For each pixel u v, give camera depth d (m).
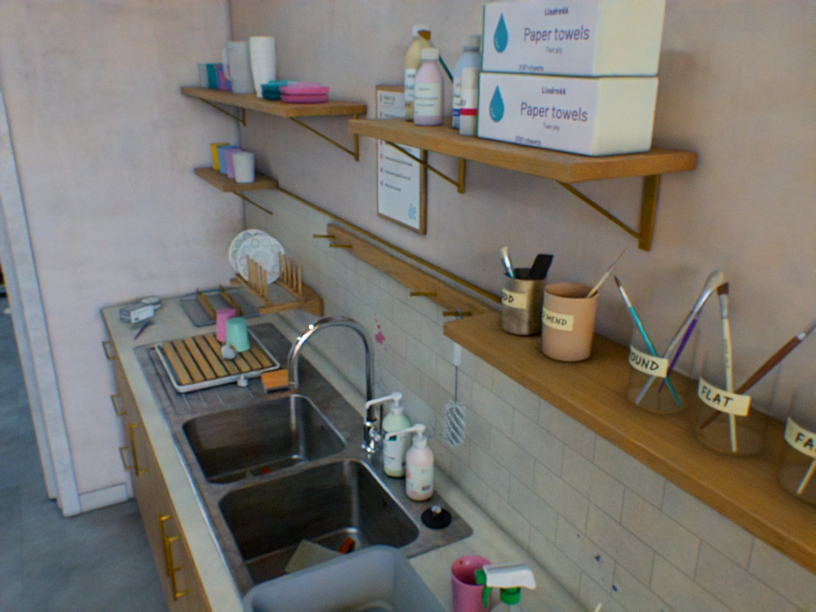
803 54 0.772
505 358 1.042
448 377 1.592
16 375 4.250
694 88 0.902
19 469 3.290
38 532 2.858
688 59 0.903
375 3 1.631
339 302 2.123
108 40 2.507
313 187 2.186
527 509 1.391
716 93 0.875
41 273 2.633
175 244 2.840
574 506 1.254
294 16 2.095
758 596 0.932
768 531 0.678
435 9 1.410
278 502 1.684
